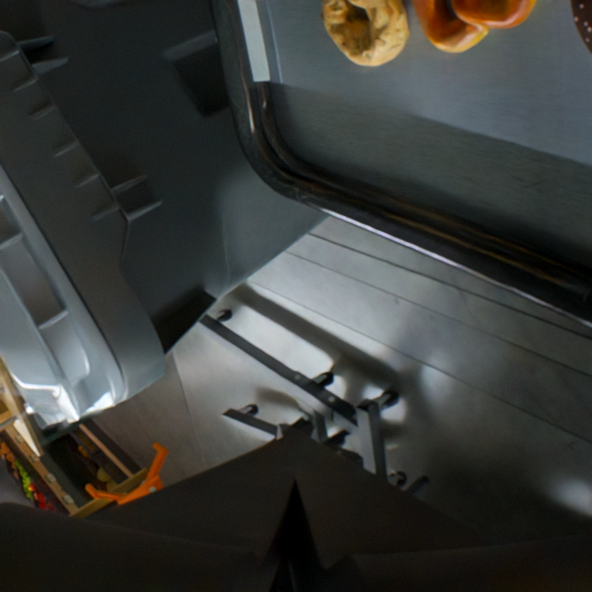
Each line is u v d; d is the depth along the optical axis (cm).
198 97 123.9
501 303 144.9
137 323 95.4
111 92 115.1
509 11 38.1
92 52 117.7
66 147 103.6
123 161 110.2
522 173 46.4
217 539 5.5
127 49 119.3
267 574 5.6
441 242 52.9
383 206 59.7
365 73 57.4
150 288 102.6
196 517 6.1
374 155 62.4
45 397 112.2
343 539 5.3
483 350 155.1
